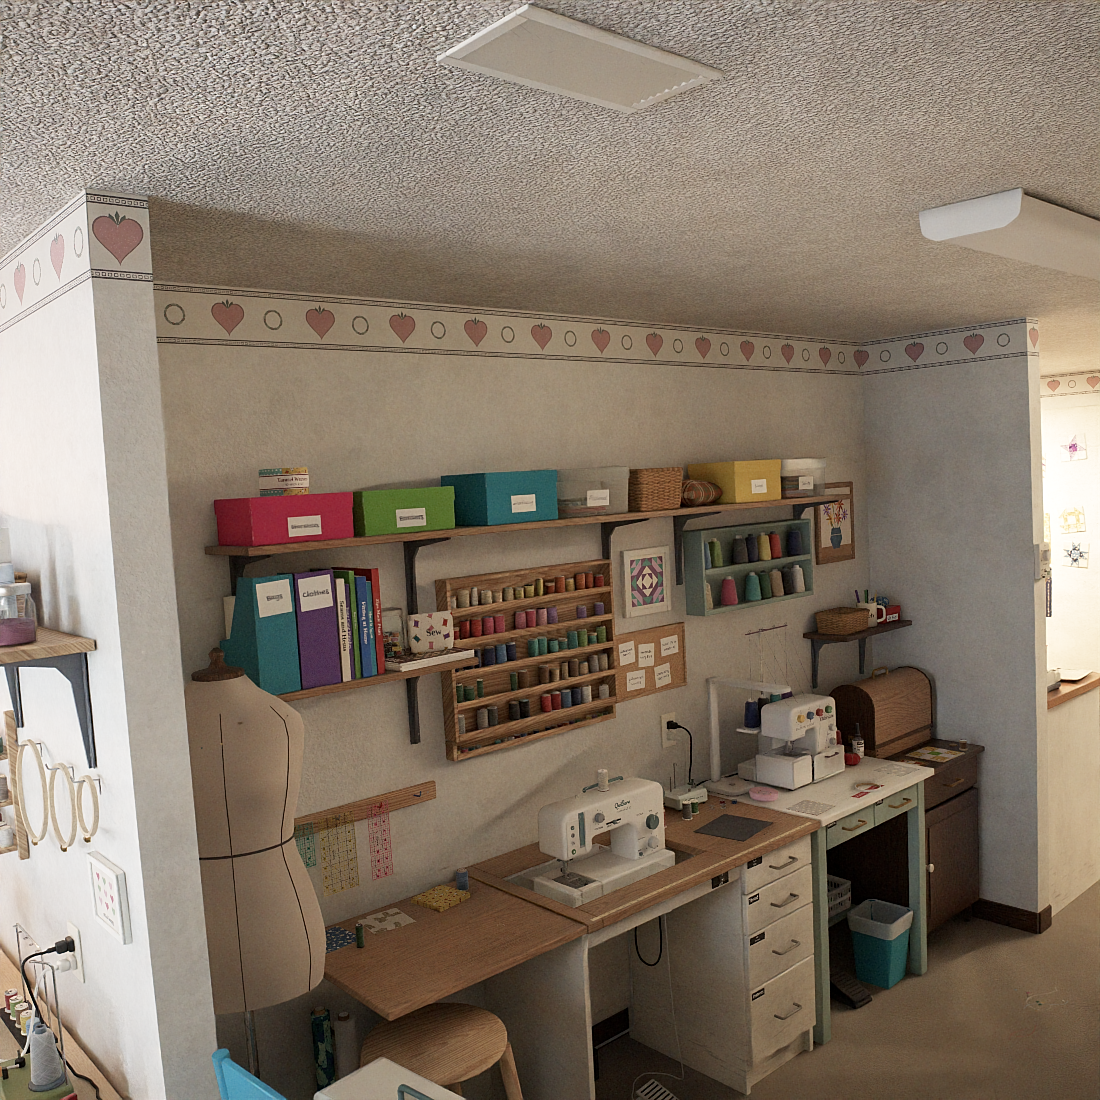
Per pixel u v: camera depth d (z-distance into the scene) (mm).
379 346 2748
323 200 1790
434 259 2315
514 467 3062
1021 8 1148
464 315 2932
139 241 1686
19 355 1989
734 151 1643
